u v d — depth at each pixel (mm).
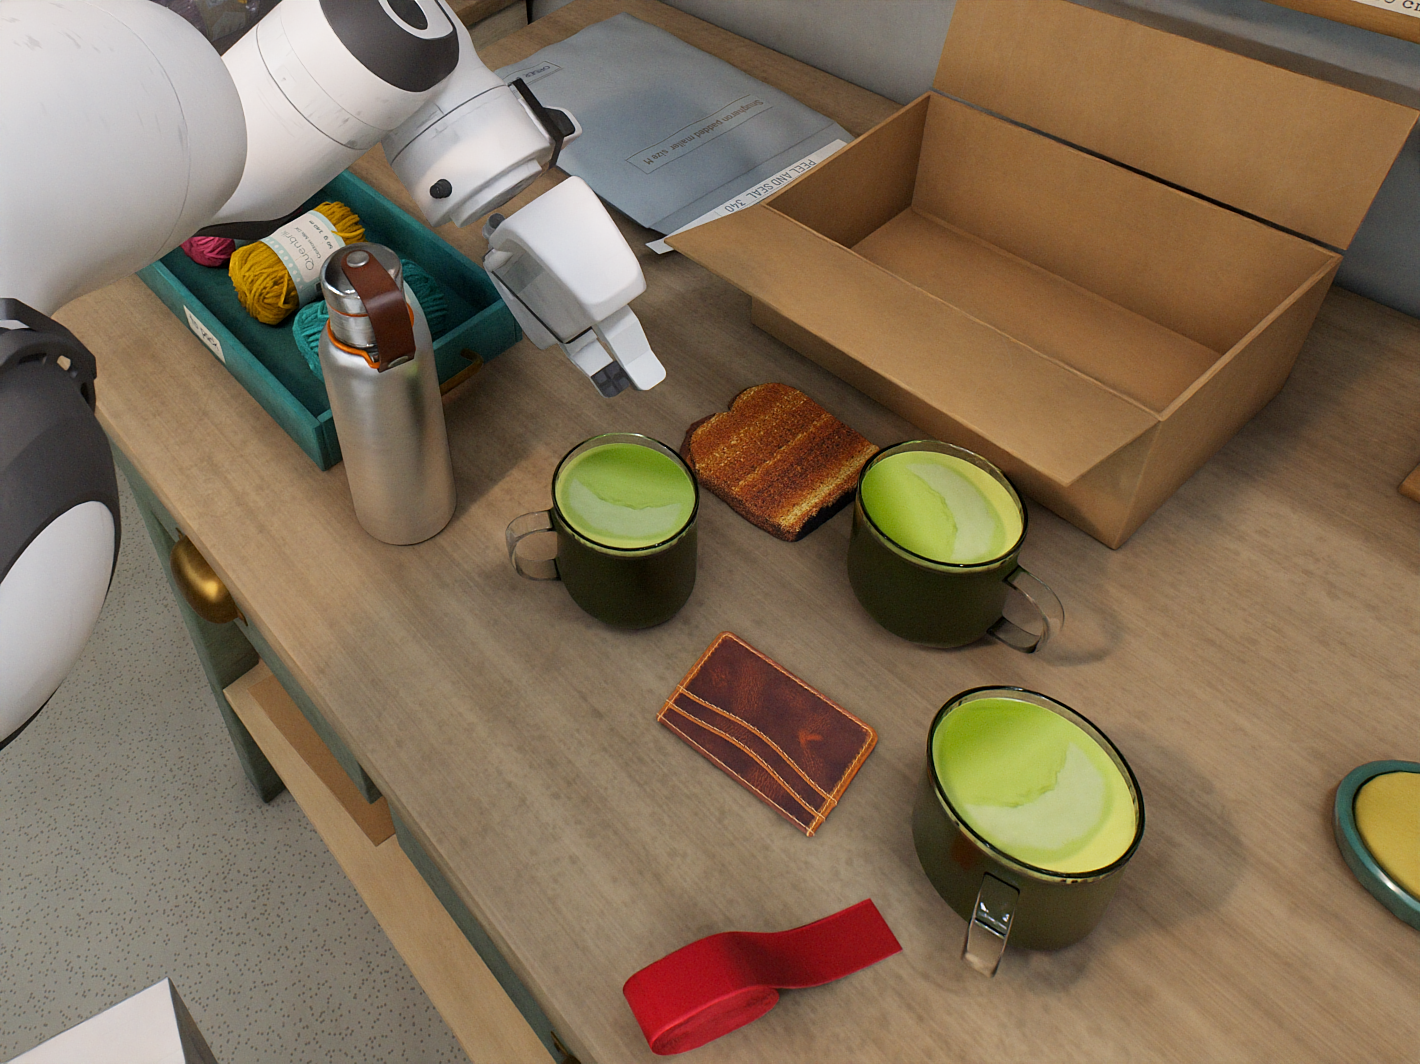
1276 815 657
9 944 1542
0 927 1559
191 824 1622
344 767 907
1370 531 773
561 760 721
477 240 1096
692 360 949
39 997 1492
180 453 944
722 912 650
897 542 709
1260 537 778
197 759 1690
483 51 1347
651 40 1261
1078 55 878
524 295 756
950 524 714
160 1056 737
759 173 1090
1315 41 876
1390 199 886
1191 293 876
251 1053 1416
